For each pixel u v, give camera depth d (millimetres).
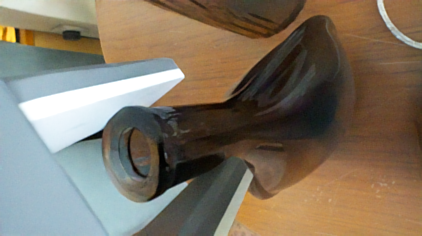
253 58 248
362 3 197
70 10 893
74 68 57
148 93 80
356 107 205
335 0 207
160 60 84
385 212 200
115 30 355
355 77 203
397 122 191
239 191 79
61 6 870
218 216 65
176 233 56
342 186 215
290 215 241
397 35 185
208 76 278
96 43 1187
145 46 327
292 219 241
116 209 584
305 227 235
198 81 286
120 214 585
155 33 316
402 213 194
